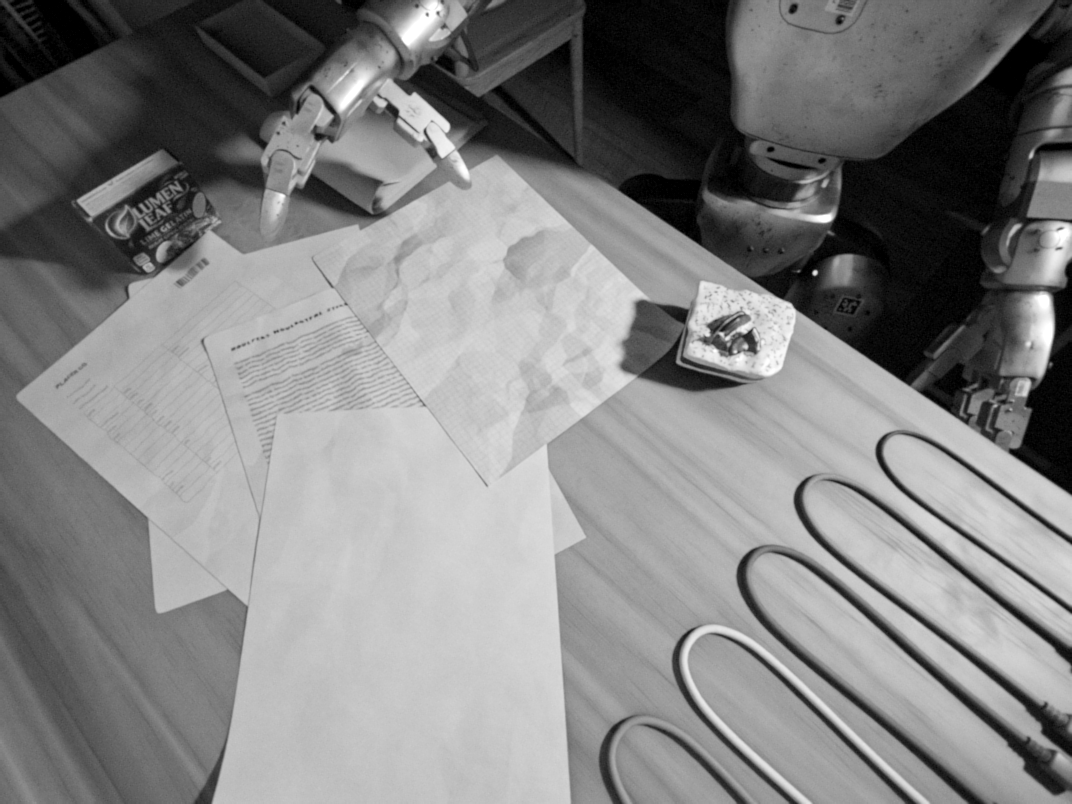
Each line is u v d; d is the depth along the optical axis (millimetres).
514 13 1155
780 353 421
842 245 572
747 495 417
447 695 360
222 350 465
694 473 424
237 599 385
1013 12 335
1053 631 371
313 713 355
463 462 425
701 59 1801
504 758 343
